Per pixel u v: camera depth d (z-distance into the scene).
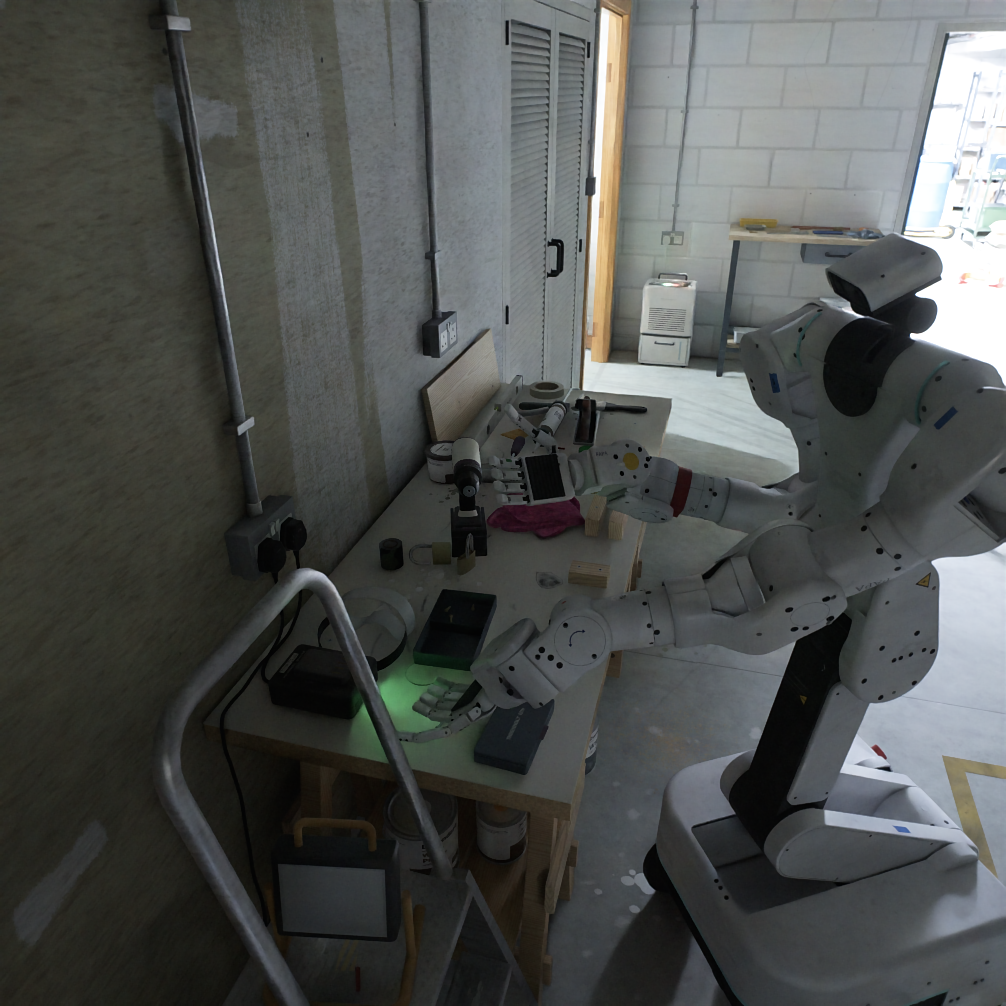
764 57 4.675
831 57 4.588
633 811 2.089
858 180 4.830
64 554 0.961
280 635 1.408
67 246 0.908
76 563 0.981
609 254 5.130
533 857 1.412
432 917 1.074
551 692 1.025
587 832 2.031
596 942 1.771
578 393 2.607
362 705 1.299
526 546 1.744
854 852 1.443
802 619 0.962
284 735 1.239
